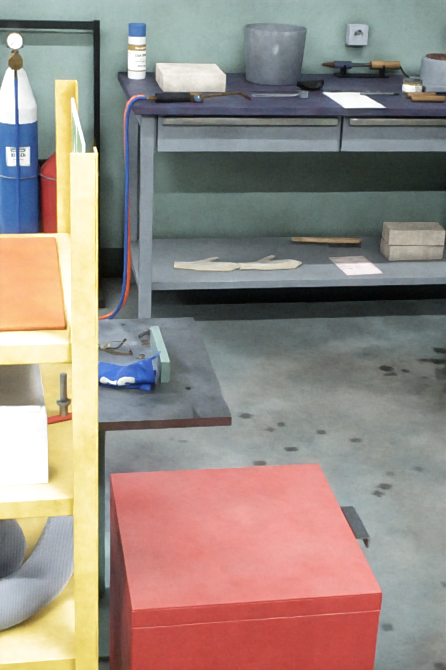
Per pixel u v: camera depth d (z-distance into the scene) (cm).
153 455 341.1
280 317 446.6
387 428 363.5
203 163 467.4
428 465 342.4
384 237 462.2
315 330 435.9
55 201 433.6
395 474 336.6
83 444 160.1
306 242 476.2
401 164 482.1
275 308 455.3
